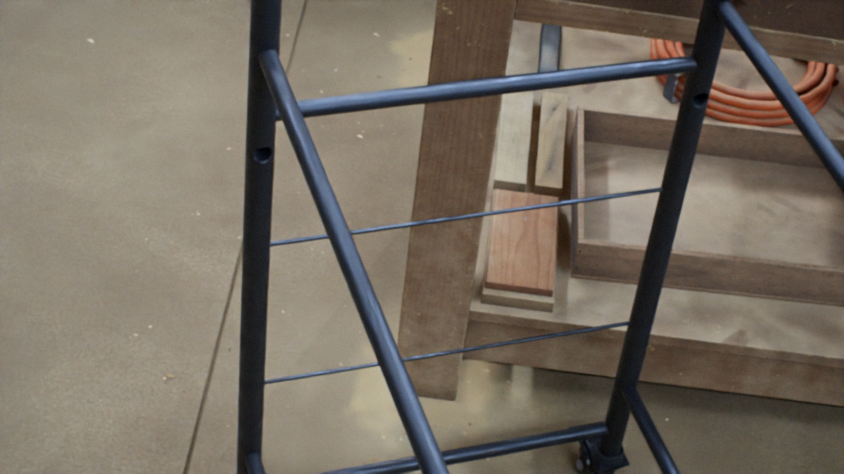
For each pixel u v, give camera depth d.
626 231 2.486
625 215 2.511
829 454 2.448
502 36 2.038
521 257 2.388
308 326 2.540
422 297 2.329
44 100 2.859
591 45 2.815
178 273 2.594
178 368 2.456
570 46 2.808
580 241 2.373
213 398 2.422
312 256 2.647
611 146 2.622
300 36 3.048
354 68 2.994
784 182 2.599
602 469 2.292
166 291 2.565
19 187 2.700
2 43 2.962
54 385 2.411
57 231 2.636
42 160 2.751
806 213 2.551
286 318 2.547
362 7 3.127
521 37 2.813
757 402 2.509
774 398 2.518
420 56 3.036
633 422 2.460
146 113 2.857
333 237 1.501
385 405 2.442
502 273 2.361
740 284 2.404
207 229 2.669
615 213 2.512
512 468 2.379
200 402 2.415
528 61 2.768
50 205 2.676
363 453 2.375
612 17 2.020
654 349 2.389
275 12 1.654
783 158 2.622
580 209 2.420
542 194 2.532
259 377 1.991
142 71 2.938
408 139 2.869
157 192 2.720
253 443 2.064
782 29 2.007
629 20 2.020
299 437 2.385
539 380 2.503
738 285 2.405
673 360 2.399
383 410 2.435
